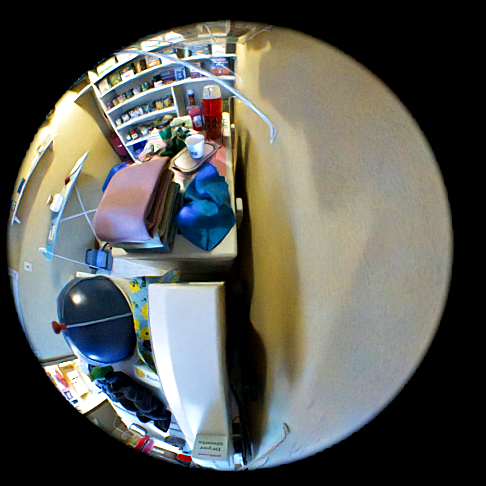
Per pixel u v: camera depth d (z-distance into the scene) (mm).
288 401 135
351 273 92
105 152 1134
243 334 971
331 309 114
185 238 475
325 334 115
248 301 734
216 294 198
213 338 178
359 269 82
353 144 65
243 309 981
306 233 176
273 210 311
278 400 175
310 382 107
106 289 288
